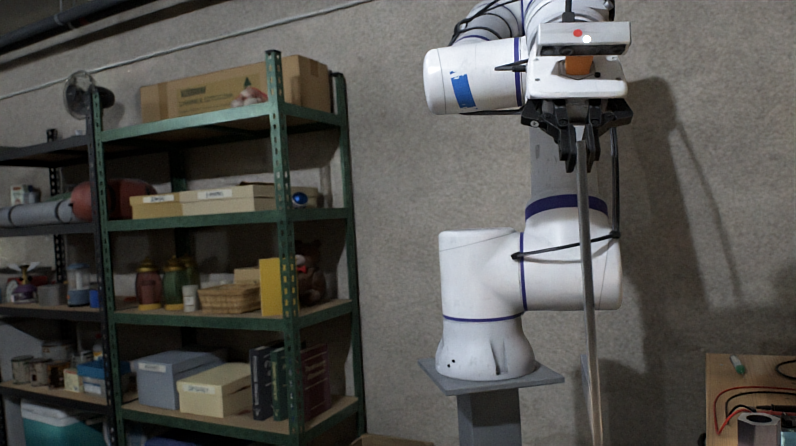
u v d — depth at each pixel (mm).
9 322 2800
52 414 2582
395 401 2186
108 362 2282
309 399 2005
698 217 1688
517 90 826
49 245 3129
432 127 2058
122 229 2204
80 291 2478
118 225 2214
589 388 581
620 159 1778
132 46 2748
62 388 2570
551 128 605
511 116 1925
